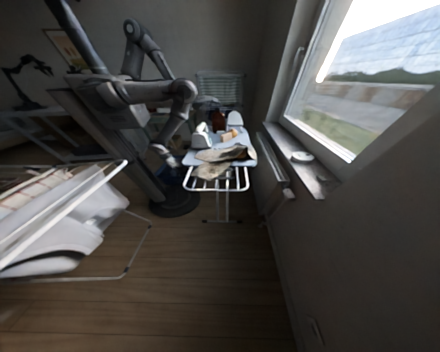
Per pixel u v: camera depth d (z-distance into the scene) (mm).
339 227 442
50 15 1457
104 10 1422
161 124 2525
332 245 469
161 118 1988
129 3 1382
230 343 674
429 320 243
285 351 655
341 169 567
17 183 747
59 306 782
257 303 794
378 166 331
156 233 1148
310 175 625
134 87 430
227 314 757
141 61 651
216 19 1460
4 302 795
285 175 740
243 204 1412
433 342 237
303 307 636
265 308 777
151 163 2080
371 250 342
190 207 1327
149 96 458
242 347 664
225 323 729
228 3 1371
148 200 1455
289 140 972
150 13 1434
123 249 1041
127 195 1516
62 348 661
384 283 313
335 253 456
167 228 1186
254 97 2040
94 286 857
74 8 1415
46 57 1749
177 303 793
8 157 2225
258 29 1515
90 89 404
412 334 264
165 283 870
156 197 1183
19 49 1689
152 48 584
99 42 1624
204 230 1172
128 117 586
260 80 1657
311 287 579
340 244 436
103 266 947
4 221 319
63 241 418
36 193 466
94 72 511
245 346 667
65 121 2282
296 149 851
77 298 810
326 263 496
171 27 1514
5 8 1423
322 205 523
